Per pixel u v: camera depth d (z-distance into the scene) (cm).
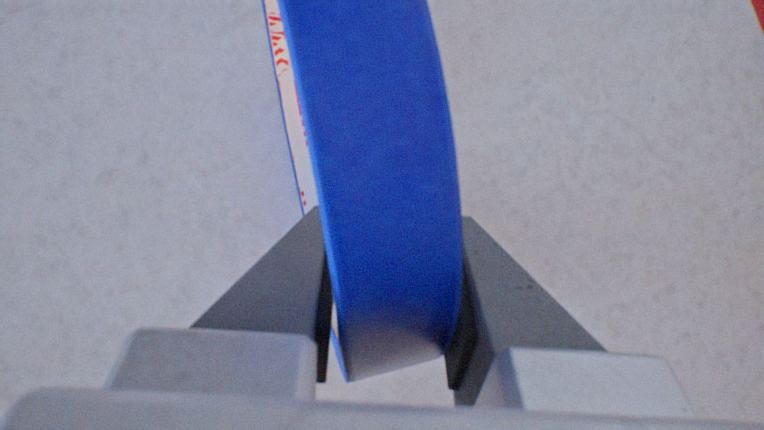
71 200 14.1
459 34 16.4
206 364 5.5
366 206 5.9
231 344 5.8
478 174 16.2
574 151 16.9
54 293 13.8
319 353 7.6
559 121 16.9
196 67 14.9
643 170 17.3
